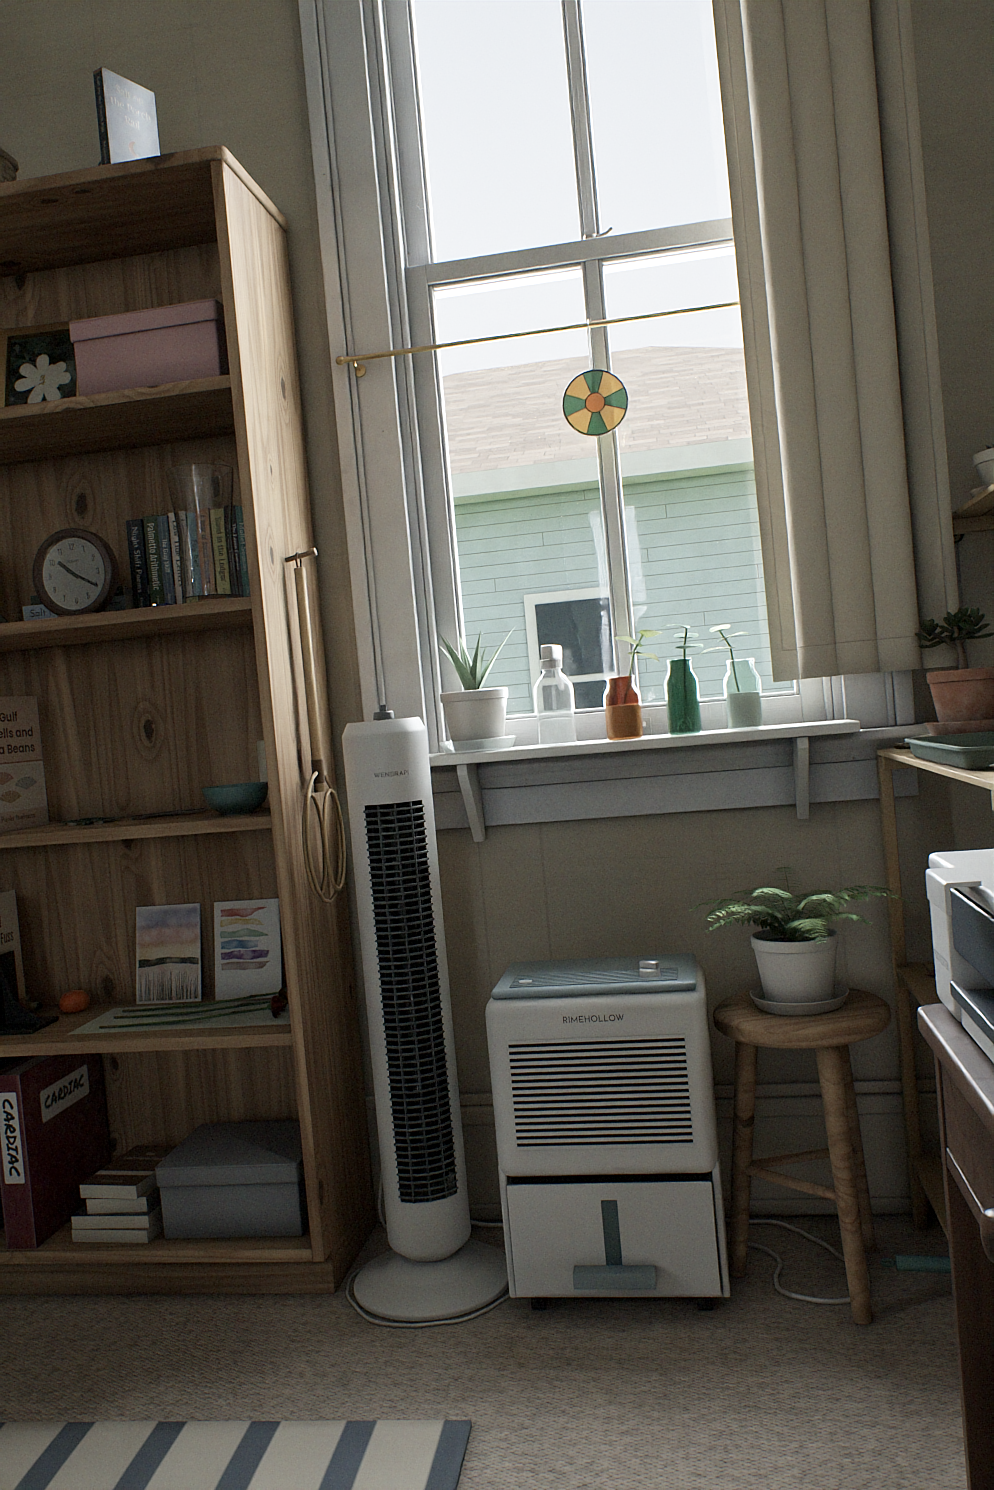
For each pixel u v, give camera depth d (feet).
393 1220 6.139
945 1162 3.404
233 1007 6.676
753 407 6.340
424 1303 5.940
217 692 7.093
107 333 6.263
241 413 6.017
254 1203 6.349
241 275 6.119
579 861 6.877
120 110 6.298
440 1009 6.107
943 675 5.735
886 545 5.943
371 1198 7.023
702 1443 4.735
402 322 6.923
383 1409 5.164
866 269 5.898
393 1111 6.091
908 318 6.044
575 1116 5.711
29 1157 6.459
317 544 7.061
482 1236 6.794
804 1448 4.647
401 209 7.080
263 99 7.000
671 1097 5.628
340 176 6.878
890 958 6.605
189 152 5.984
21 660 7.299
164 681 7.147
